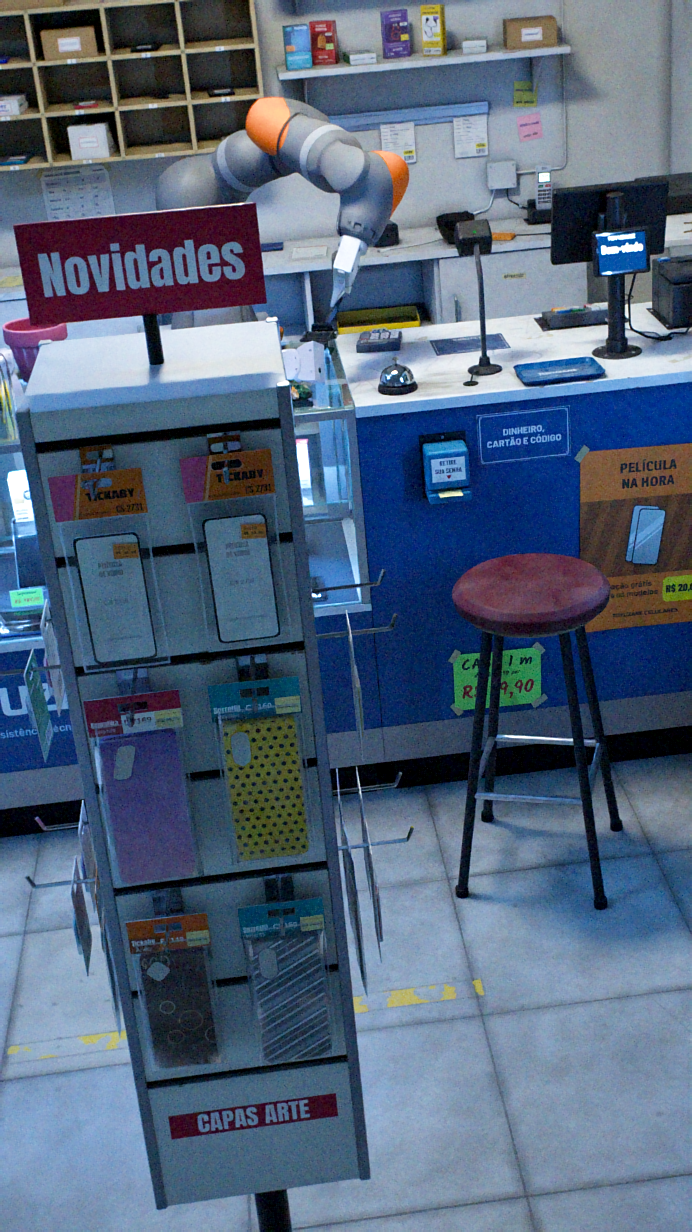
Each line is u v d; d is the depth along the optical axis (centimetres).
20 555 368.0
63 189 492.9
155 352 162.5
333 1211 257.7
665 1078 279.2
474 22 485.4
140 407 152.2
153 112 485.6
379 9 481.1
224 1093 187.8
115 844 166.5
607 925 319.7
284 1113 189.9
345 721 359.8
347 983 182.8
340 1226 254.8
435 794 369.6
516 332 369.4
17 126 483.3
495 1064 285.7
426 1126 273.1
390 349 362.9
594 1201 255.4
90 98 482.1
